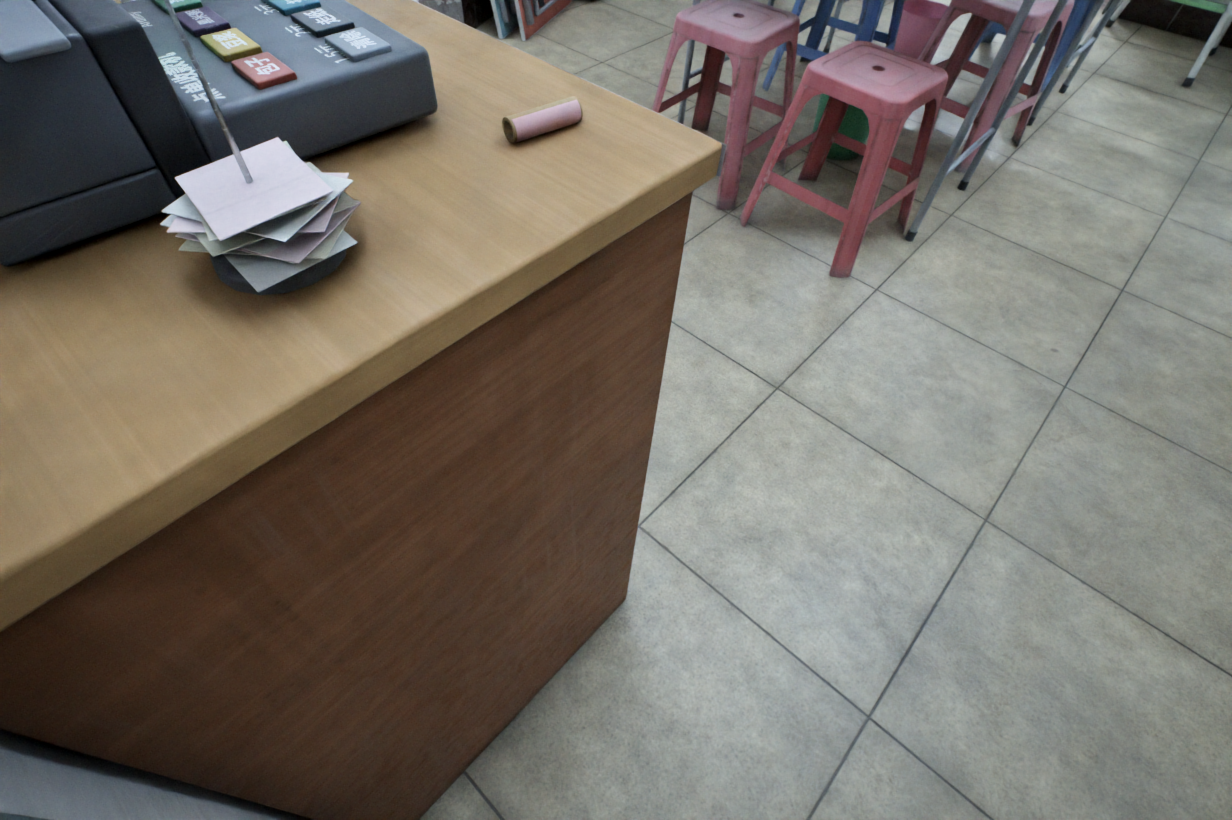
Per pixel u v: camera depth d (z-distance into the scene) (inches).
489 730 35.70
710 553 46.11
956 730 39.08
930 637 42.74
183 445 10.34
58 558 9.35
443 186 15.44
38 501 9.59
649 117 18.08
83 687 11.60
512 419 17.91
